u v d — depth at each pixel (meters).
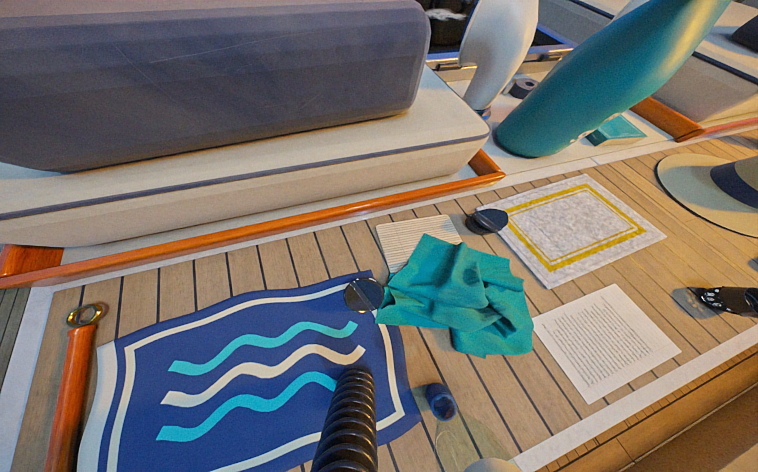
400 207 0.311
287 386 0.197
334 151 0.198
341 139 0.203
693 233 0.318
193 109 0.138
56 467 0.157
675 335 0.244
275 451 0.175
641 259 0.290
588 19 0.507
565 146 0.337
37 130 0.120
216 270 0.245
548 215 0.312
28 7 0.095
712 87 0.397
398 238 0.277
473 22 0.274
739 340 0.250
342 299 0.238
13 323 0.671
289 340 0.215
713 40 0.410
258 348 0.210
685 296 0.268
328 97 0.164
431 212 0.305
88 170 0.167
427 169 0.277
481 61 0.321
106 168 0.169
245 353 0.207
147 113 0.131
